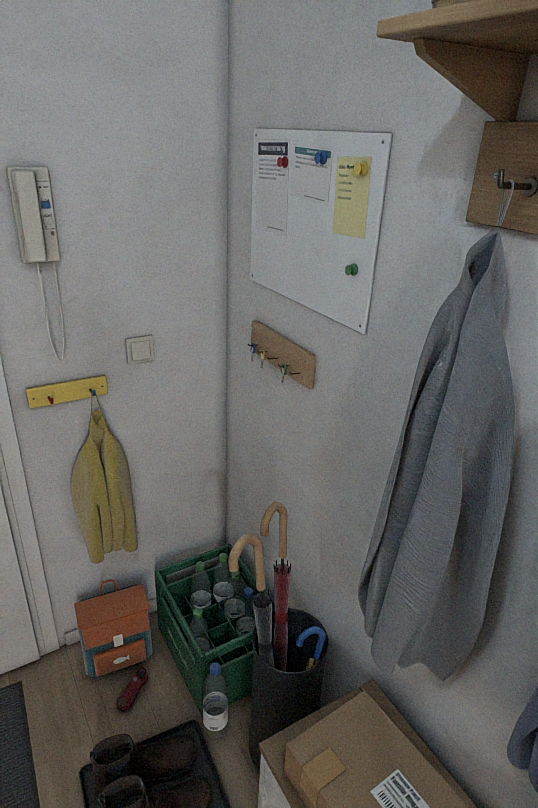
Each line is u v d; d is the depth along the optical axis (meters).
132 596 1.811
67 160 1.300
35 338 1.436
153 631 1.993
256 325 1.512
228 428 1.874
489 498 0.857
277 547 1.723
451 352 0.824
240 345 1.661
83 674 1.828
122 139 1.342
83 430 1.618
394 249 1.013
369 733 1.121
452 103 0.841
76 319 1.470
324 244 1.182
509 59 0.708
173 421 1.769
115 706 1.731
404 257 0.995
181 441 1.819
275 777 1.142
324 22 1.053
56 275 1.381
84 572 1.841
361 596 1.148
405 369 1.052
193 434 1.832
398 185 0.972
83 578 1.850
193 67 1.356
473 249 0.761
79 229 1.378
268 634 1.328
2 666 1.796
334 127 1.089
